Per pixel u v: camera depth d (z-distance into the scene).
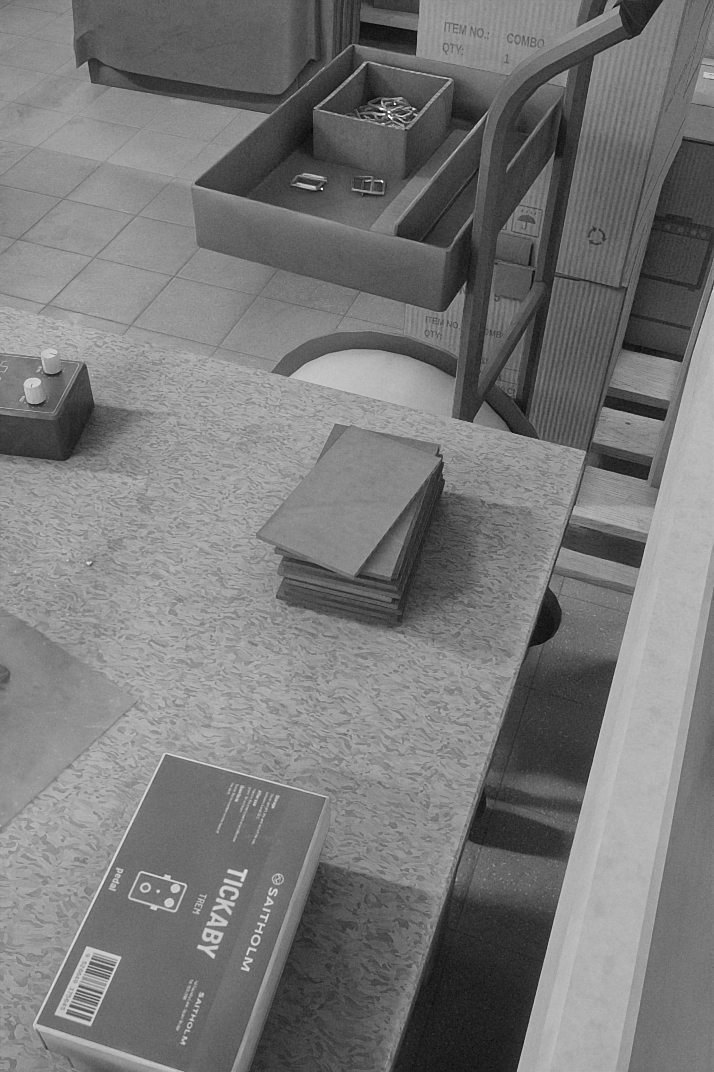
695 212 1.764
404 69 1.100
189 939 0.457
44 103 2.925
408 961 0.516
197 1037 0.430
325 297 2.311
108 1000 0.439
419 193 0.923
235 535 0.709
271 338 2.203
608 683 1.617
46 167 2.678
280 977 0.508
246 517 0.721
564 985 0.327
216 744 0.597
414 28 3.112
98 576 0.681
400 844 0.558
